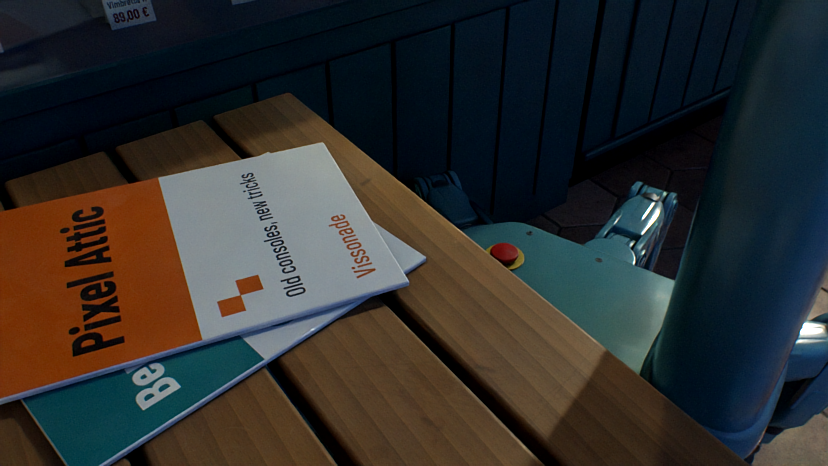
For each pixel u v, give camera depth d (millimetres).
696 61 1429
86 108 772
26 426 458
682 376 638
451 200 1015
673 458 442
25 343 498
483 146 1177
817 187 490
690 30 1362
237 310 523
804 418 869
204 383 478
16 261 563
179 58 795
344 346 511
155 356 491
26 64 753
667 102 1441
